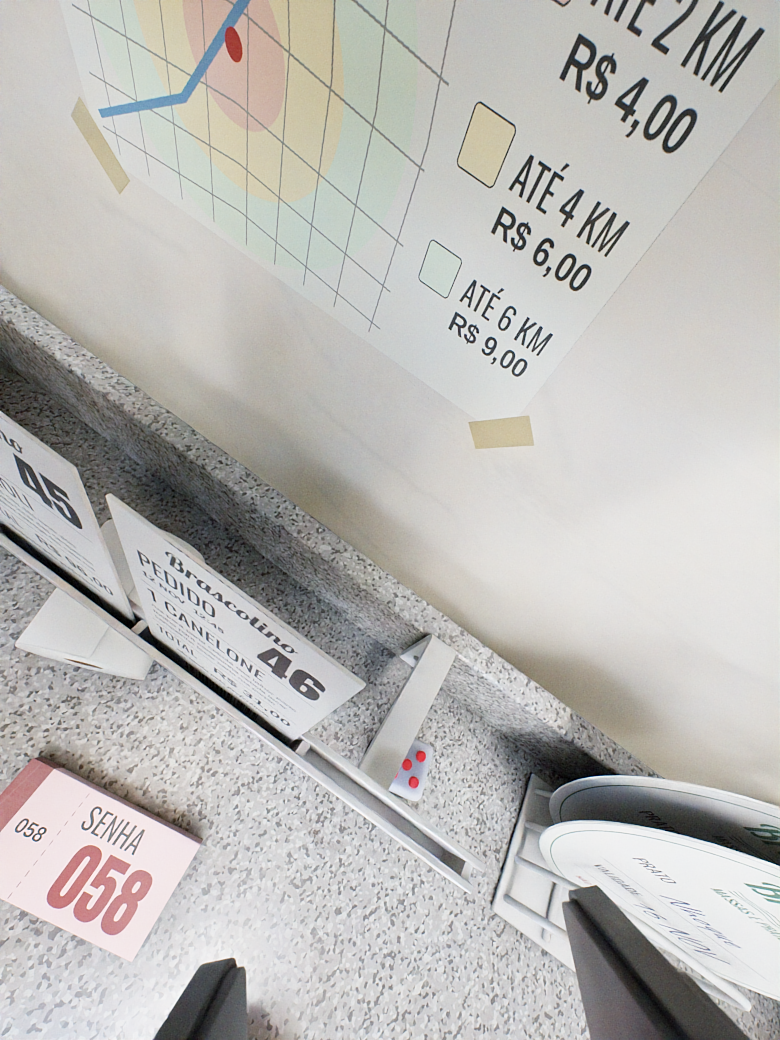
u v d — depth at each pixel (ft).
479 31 0.405
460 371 0.677
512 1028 0.735
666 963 0.168
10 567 0.802
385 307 0.667
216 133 0.612
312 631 0.951
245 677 0.432
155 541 0.300
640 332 0.513
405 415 0.814
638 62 0.368
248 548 0.993
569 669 1.160
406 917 0.758
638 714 1.137
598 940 0.192
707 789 0.571
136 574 0.380
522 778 0.959
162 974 0.620
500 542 0.933
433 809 0.861
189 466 0.840
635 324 0.510
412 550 1.154
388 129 0.499
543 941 0.802
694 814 0.619
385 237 0.590
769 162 0.371
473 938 0.778
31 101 0.754
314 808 0.788
